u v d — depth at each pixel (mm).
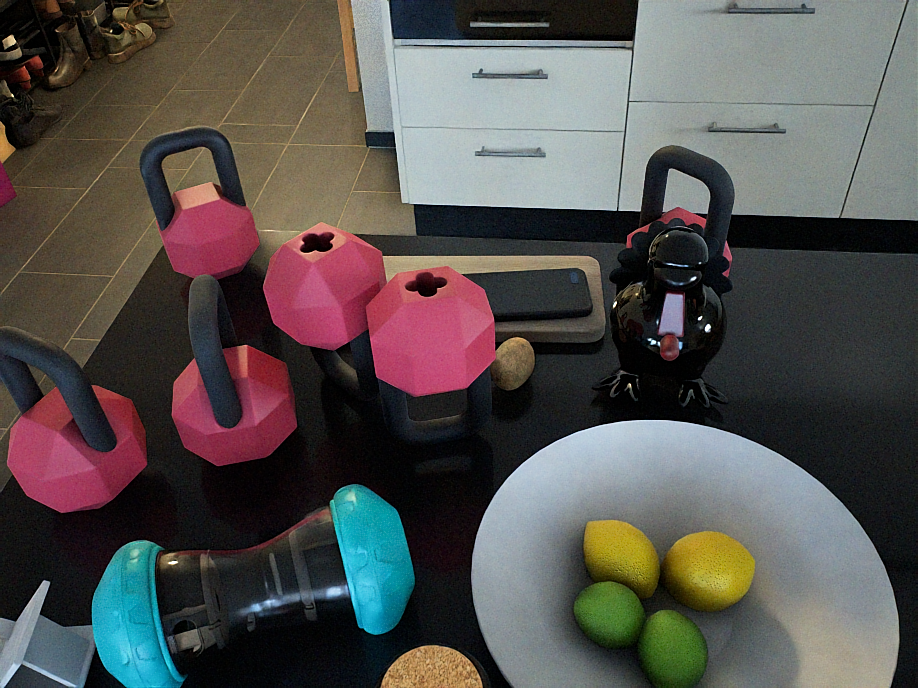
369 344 745
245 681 612
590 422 783
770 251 964
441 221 2546
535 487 672
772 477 667
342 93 3335
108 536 712
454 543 691
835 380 808
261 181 2865
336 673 613
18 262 2576
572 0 1990
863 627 572
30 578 685
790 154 2183
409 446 771
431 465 753
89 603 665
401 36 2104
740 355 840
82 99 3402
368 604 570
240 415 701
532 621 599
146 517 725
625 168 2273
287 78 3460
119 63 3650
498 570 617
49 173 2971
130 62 3653
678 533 671
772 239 2438
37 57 3465
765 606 618
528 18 2033
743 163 2218
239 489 743
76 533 716
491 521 641
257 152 3015
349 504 592
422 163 2344
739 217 2403
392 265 947
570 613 619
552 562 644
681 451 695
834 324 867
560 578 637
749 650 597
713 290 757
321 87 3383
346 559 573
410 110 2239
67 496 686
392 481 742
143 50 3743
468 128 2256
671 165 802
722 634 614
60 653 609
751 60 2032
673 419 781
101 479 686
